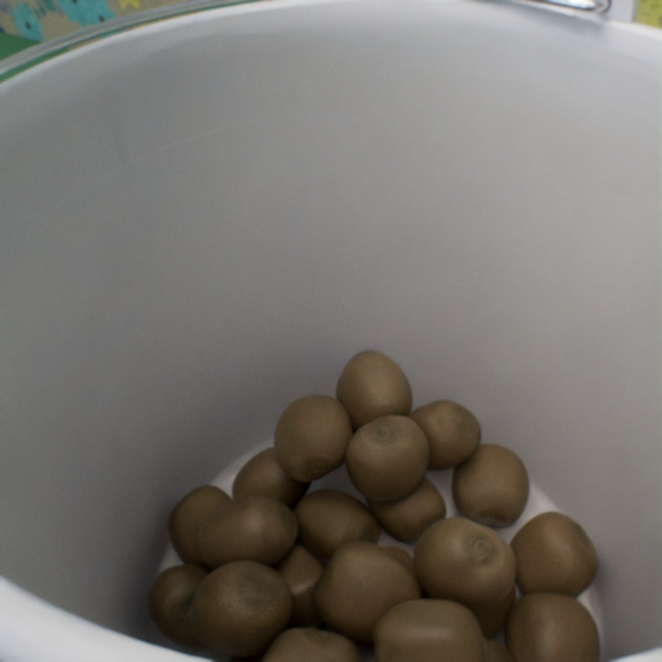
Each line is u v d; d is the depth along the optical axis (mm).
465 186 353
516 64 305
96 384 323
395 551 366
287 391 447
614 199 306
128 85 287
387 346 435
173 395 384
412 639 279
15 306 263
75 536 294
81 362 310
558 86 300
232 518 337
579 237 330
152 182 318
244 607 302
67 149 276
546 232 343
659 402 312
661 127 274
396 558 325
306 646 288
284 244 379
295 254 385
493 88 316
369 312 419
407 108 335
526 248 355
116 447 345
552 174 324
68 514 291
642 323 315
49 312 284
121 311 330
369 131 345
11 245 259
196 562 379
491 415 436
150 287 341
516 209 346
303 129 341
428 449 366
